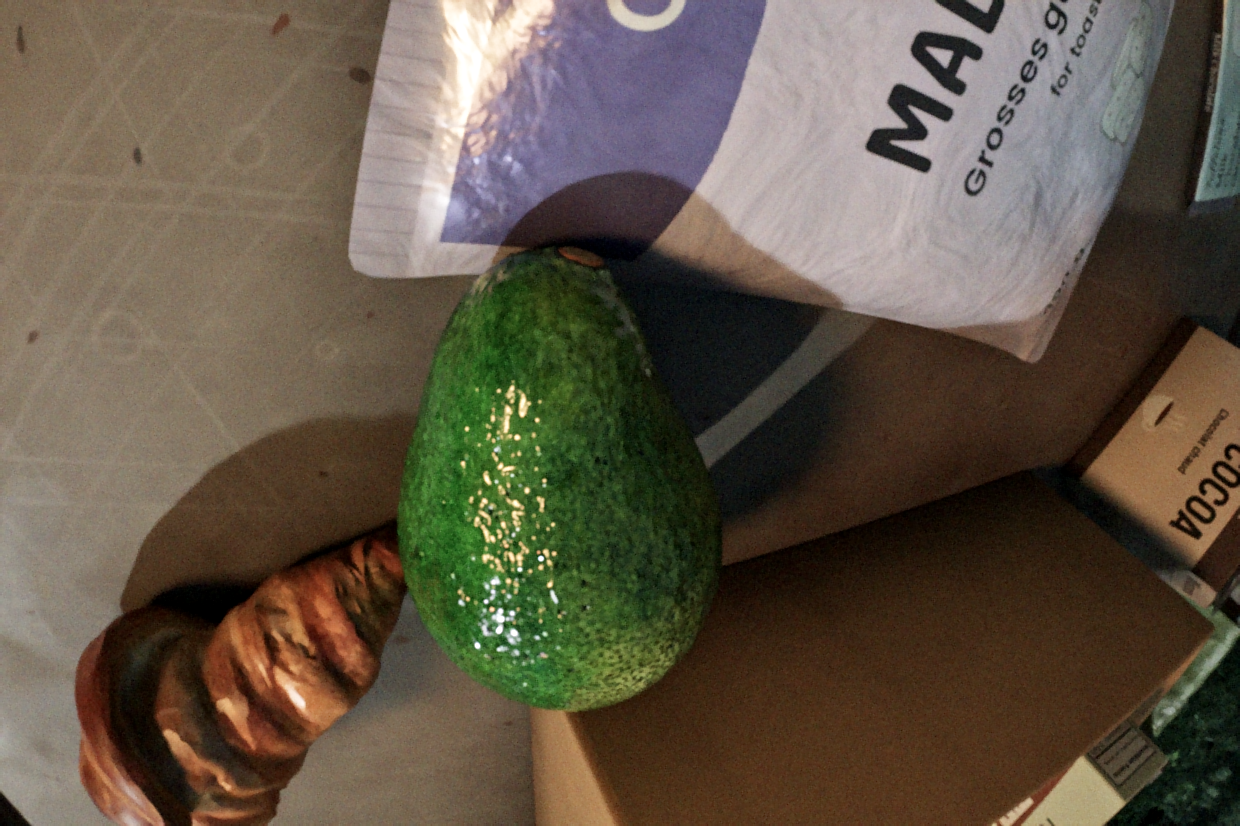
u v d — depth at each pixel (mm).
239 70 113
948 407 264
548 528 117
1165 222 274
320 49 117
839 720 195
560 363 112
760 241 140
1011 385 278
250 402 149
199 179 120
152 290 126
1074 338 283
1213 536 274
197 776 136
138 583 158
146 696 138
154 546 155
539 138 118
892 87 122
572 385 112
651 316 183
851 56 118
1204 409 304
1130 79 144
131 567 155
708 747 186
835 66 118
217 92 113
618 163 122
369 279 147
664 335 188
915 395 250
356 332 152
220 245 129
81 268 116
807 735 191
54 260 113
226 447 152
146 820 145
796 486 247
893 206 140
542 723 232
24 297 112
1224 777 7301
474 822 288
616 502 120
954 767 180
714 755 184
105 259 118
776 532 257
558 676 129
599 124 117
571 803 212
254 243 132
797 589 245
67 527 141
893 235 145
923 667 214
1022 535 278
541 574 119
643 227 132
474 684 233
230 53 110
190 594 167
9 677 151
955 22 116
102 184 111
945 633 228
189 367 138
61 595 148
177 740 135
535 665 127
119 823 153
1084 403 321
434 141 118
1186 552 280
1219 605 286
